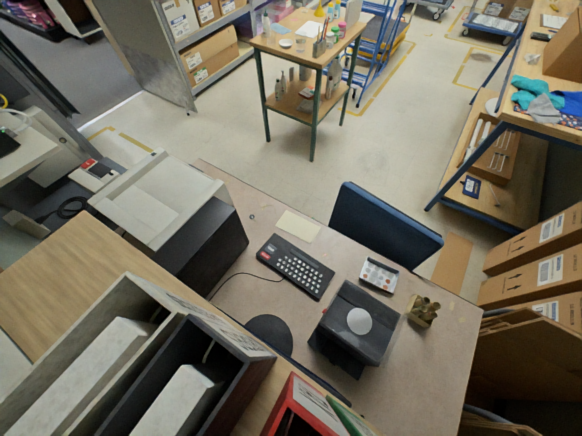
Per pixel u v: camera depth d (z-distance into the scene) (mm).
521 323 794
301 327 797
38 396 140
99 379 135
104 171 951
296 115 1870
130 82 2839
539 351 828
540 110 1105
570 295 972
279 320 800
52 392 132
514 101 1155
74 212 1089
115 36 2264
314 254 931
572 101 1155
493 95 2374
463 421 788
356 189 898
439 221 1863
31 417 126
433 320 763
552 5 1739
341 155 2229
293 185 2046
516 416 1125
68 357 147
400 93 2732
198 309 234
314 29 1648
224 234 730
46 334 356
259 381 269
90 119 2490
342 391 709
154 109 2578
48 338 353
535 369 904
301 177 2092
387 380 723
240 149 2268
